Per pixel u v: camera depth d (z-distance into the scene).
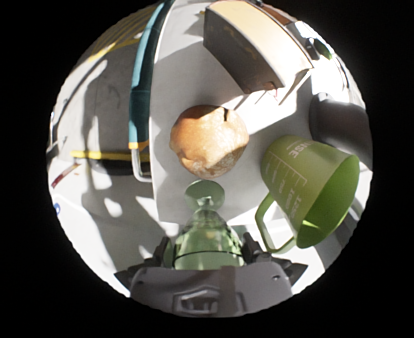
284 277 0.053
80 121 0.910
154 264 0.091
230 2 0.064
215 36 0.121
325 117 0.186
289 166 0.156
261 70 0.109
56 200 0.363
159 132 0.221
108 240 0.369
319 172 0.107
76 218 0.381
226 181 0.251
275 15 0.108
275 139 0.234
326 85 0.202
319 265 0.244
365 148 0.087
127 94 0.903
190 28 0.168
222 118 0.173
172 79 0.198
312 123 0.217
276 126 0.227
